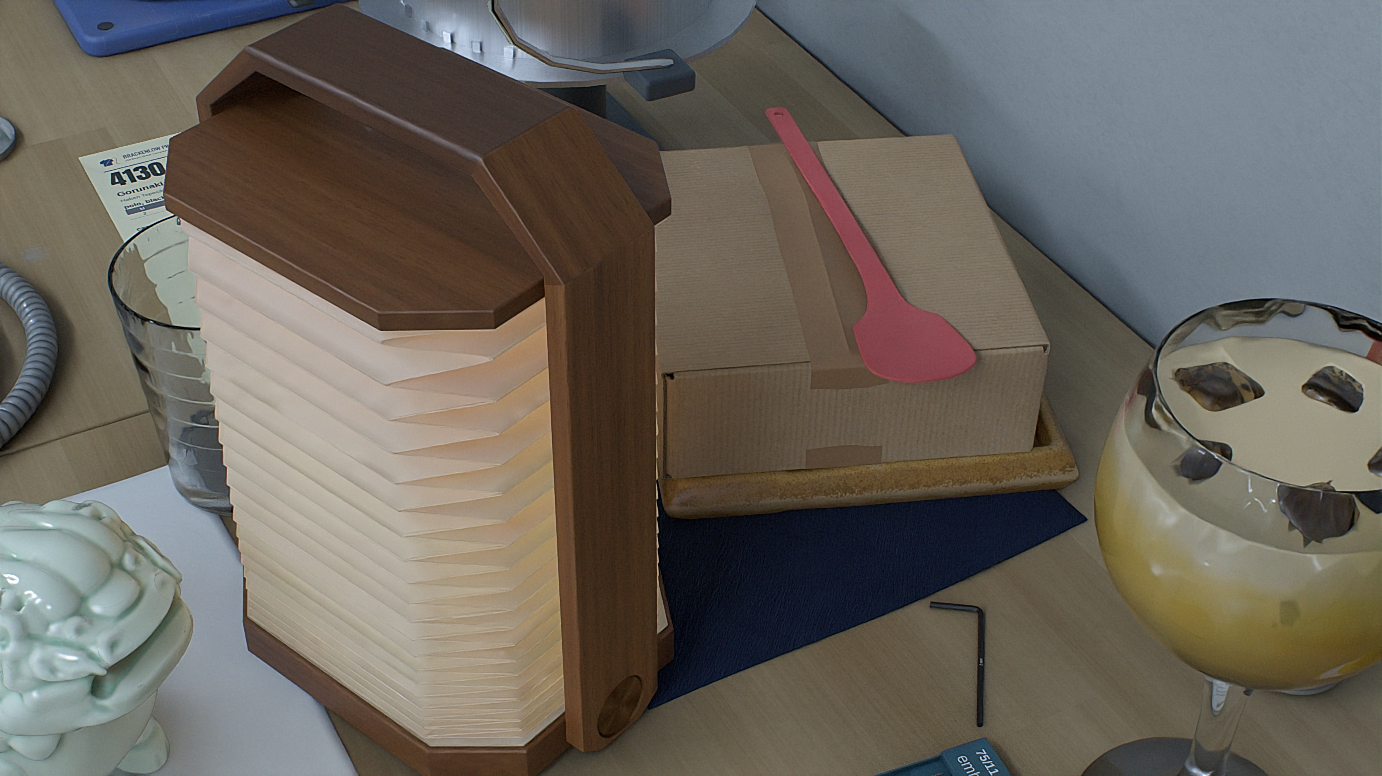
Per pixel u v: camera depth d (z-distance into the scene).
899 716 0.703
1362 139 0.752
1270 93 0.790
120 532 0.603
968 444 0.780
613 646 0.662
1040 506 0.790
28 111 1.014
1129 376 0.858
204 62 1.055
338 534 0.636
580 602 0.633
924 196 0.835
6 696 0.579
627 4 0.851
